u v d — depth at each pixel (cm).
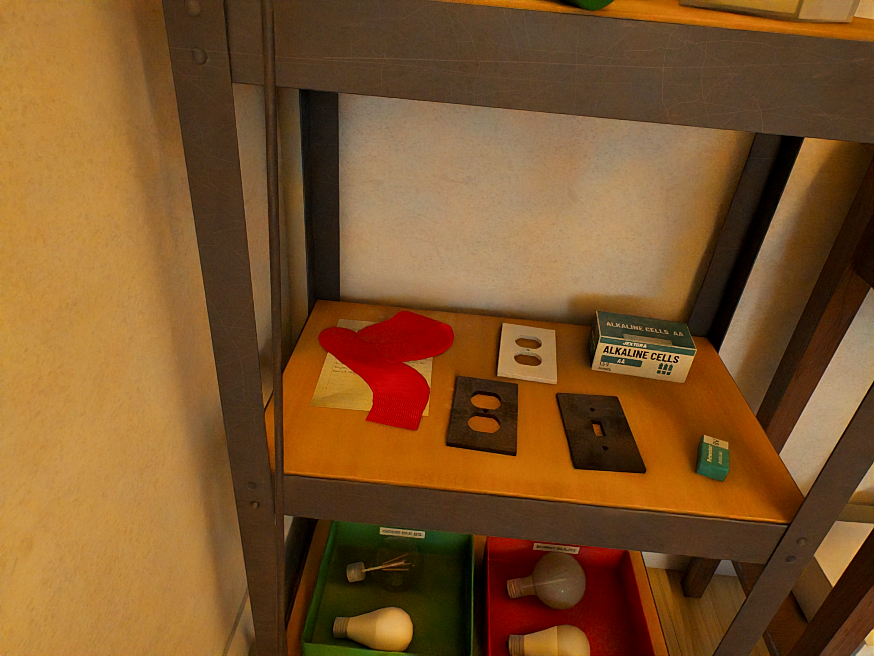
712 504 56.0
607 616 88.3
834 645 67.5
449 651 82.0
